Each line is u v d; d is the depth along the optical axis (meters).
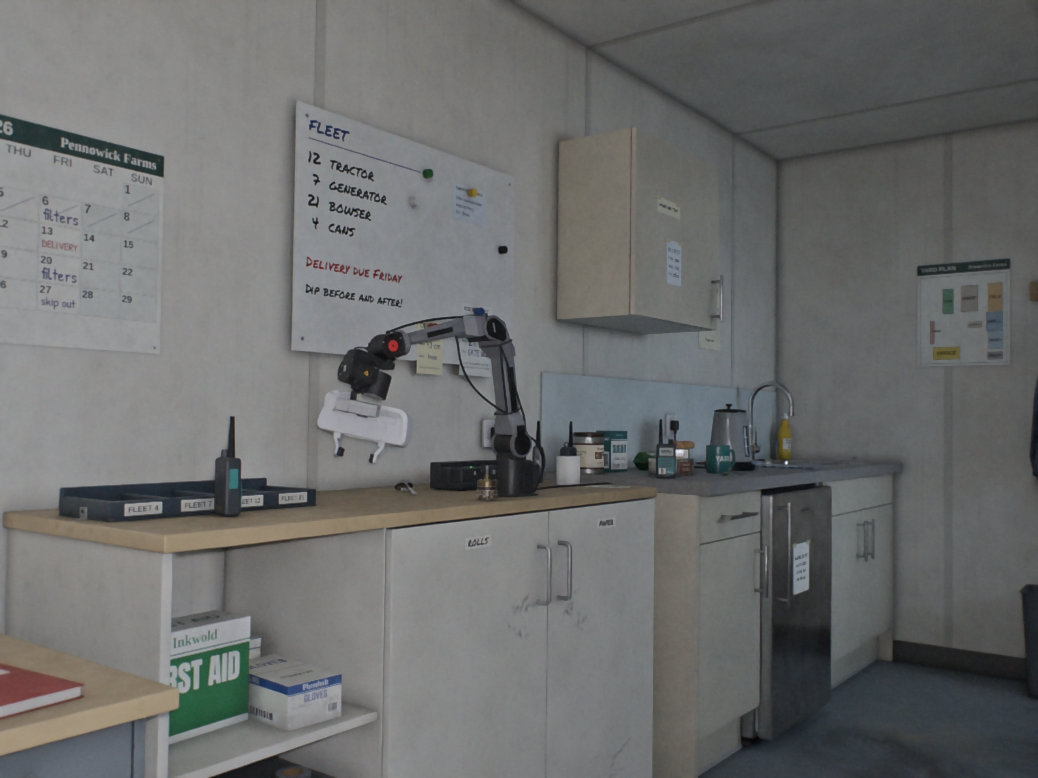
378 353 2.017
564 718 2.257
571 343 3.229
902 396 4.326
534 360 3.056
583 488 2.527
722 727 3.012
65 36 1.828
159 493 1.821
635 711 2.526
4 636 1.435
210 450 2.082
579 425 3.254
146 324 1.959
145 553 1.459
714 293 3.436
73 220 1.836
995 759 3.045
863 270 4.450
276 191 2.232
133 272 1.936
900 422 4.328
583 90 3.302
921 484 4.264
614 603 2.444
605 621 2.408
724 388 4.192
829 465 3.882
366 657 1.827
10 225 1.741
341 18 2.400
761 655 3.097
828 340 4.540
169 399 2.002
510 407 2.228
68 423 1.827
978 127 4.153
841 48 3.302
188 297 2.041
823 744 3.167
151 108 1.974
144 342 1.955
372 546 1.827
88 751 1.120
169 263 2.005
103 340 1.884
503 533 2.073
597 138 3.076
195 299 2.054
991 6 2.957
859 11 3.005
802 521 3.300
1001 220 4.101
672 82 3.652
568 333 3.215
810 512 3.364
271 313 2.217
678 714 2.749
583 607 2.327
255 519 1.650
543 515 2.194
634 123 3.584
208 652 1.669
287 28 2.261
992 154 4.130
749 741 3.163
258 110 2.192
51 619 1.626
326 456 2.349
